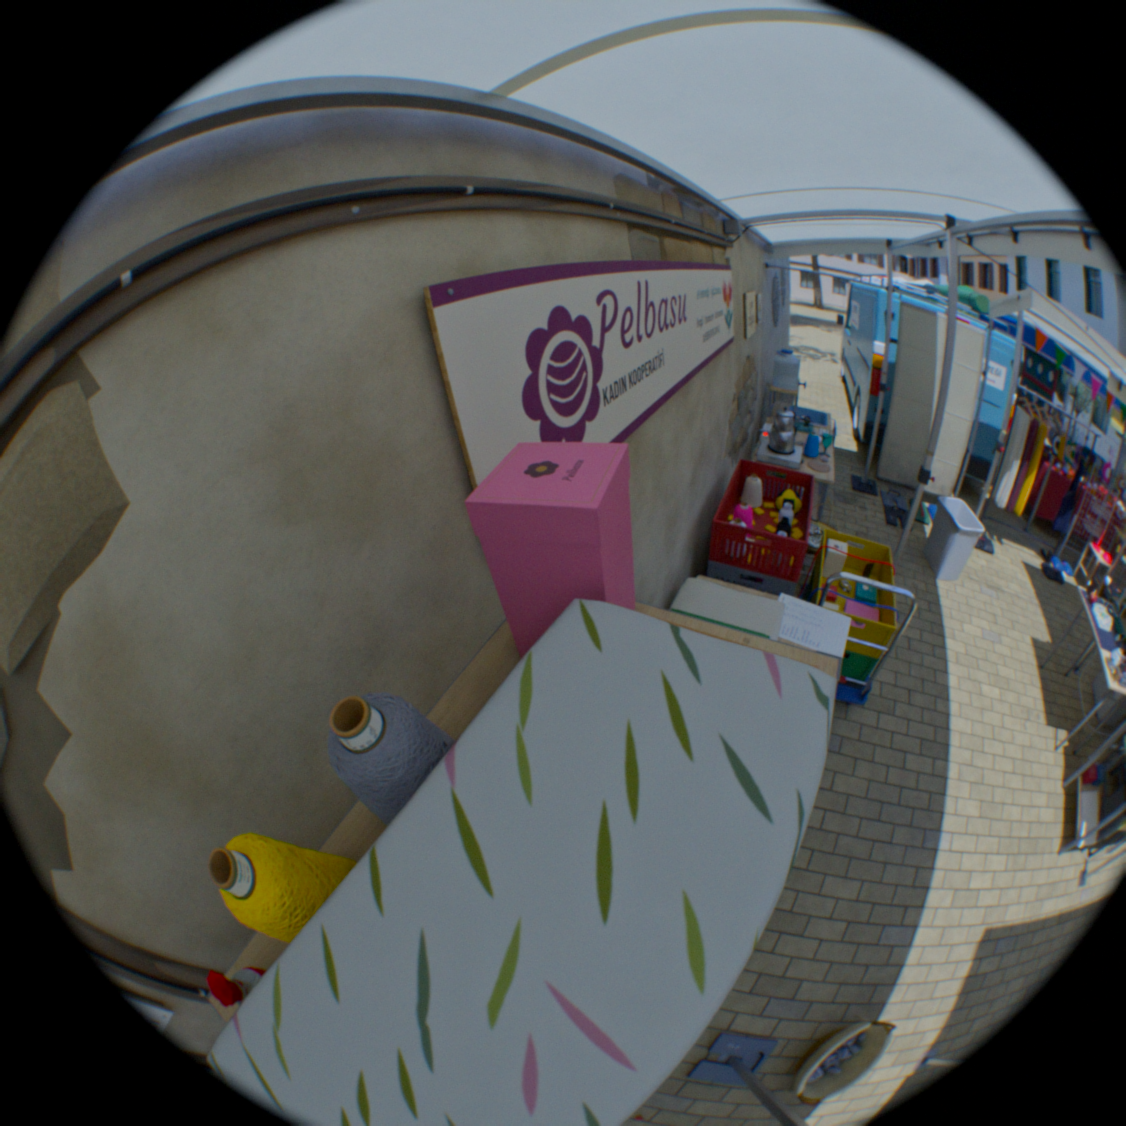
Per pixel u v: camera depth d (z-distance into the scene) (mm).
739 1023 735
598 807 199
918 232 1231
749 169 615
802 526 1850
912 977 579
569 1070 79
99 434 122
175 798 206
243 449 252
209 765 250
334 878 214
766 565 1682
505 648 484
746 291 1835
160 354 150
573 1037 97
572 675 267
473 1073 75
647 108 305
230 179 110
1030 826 788
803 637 1289
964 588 2123
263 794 309
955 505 2155
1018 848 751
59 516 98
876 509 2928
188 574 228
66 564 110
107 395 118
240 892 134
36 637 80
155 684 201
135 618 182
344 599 387
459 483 501
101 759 132
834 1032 523
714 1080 497
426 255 334
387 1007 103
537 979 126
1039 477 2197
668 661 265
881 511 2901
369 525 395
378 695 272
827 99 180
